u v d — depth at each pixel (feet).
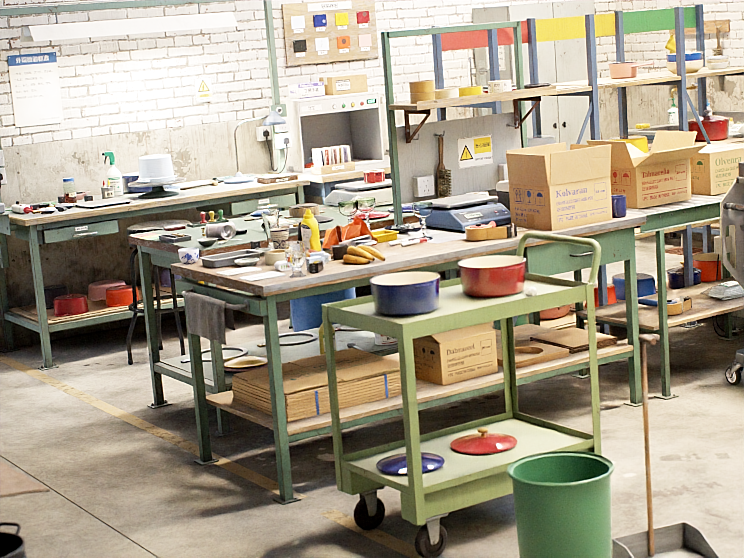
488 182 22.108
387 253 18.961
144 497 18.582
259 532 16.966
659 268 20.989
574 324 24.278
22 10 26.423
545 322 24.536
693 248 33.778
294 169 30.310
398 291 15.609
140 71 29.272
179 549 16.610
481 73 32.175
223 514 17.695
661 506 16.797
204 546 16.644
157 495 18.622
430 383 19.621
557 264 19.864
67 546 16.994
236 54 30.403
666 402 21.082
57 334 28.924
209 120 30.233
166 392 23.951
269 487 18.590
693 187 22.407
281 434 17.814
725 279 24.238
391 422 21.147
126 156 29.302
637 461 18.497
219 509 17.891
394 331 15.102
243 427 21.489
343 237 19.120
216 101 30.272
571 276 31.385
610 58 36.041
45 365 26.353
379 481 15.865
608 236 20.316
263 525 17.194
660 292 21.053
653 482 17.649
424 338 19.787
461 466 16.197
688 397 21.254
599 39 35.777
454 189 21.773
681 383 22.050
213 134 30.308
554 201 19.758
